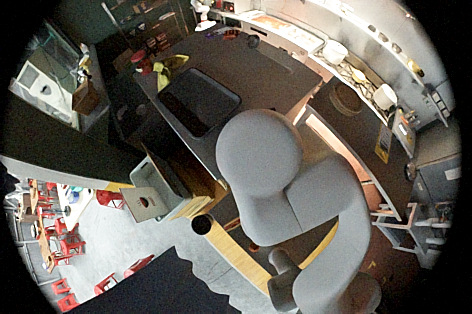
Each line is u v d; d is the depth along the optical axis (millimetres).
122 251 1591
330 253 139
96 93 714
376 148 370
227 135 100
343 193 100
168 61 582
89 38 1197
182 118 516
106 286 1371
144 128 1197
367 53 1043
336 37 1241
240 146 98
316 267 141
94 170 576
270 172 101
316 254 1242
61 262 1427
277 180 103
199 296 450
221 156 105
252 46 616
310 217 109
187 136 497
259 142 96
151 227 1697
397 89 962
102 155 730
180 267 528
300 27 1517
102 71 1837
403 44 549
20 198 1044
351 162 1747
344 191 100
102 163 684
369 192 1585
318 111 426
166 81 560
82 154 541
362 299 93
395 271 1039
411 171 293
